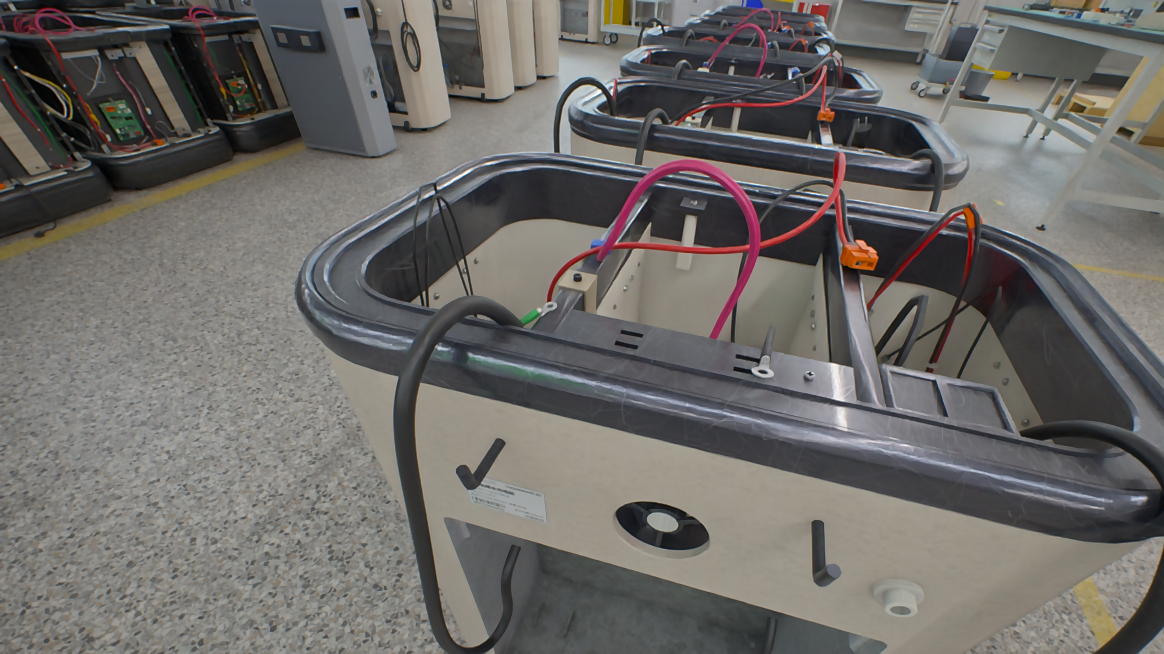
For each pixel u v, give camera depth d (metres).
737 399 0.264
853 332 0.343
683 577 0.384
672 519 0.349
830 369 0.309
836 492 0.270
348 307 0.303
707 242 0.545
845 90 1.014
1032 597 0.302
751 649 0.760
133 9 2.238
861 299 0.383
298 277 0.327
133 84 1.947
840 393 0.292
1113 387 0.307
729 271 0.566
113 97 1.890
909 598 0.305
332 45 2.158
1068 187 2.266
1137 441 0.245
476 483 0.293
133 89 1.950
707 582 0.379
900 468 0.245
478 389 0.294
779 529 0.308
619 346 0.311
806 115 0.909
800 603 0.363
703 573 0.371
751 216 0.298
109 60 1.848
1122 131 4.442
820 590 0.343
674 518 0.348
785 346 0.615
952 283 0.497
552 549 0.759
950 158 0.692
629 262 0.481
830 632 0.507
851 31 7.066
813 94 1.025
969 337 0.496
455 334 0.290
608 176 0.526
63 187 1.746
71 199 1.772
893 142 0.885
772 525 0.307
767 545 0.323
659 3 7.372
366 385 0.328
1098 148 2.144
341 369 0.334
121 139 1.933
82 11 2.163
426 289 0.416
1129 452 0.248
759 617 0.730
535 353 0.282
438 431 0.335
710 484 0.295
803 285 0.554
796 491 0.279
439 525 0.439
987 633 0.345
